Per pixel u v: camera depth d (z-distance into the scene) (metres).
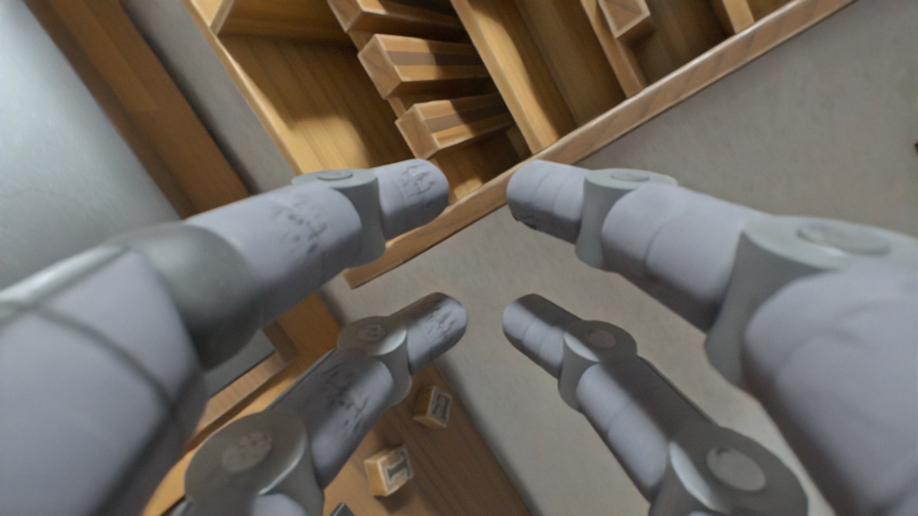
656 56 0.245
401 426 0.389
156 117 0.426
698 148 0.266
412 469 0.356
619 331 0.106
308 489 0.074
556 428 0.441
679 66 0.242
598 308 0.352
